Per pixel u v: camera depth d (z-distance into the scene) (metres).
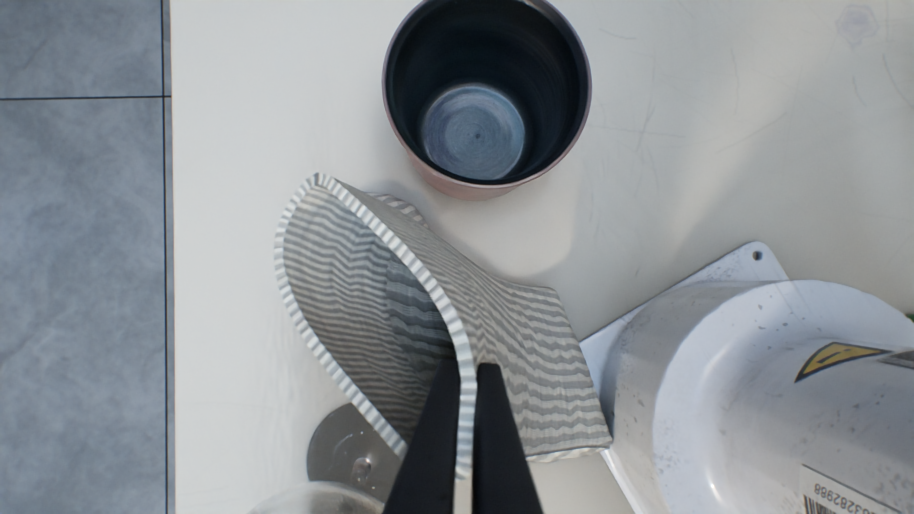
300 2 0.303
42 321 1.062
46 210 1.075
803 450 0.169
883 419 0.149
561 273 0.299
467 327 0.099
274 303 0.292
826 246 0.306
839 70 0.312
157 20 1.105
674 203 0.304
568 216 0.301
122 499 1.048
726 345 0.224
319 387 0.291
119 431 1.055
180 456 0.286
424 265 0.104
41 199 1.075
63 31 1.096
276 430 0.289
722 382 0.219
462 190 0.248
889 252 0.307
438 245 0.142
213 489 0.286
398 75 0.225
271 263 0.294
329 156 0.298
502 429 0.083
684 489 0.220
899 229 0.308
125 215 1.080
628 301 0.300
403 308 0.163
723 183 0.306
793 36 0.312
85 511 1.044
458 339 0.094
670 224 0.303
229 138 0.297
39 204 1.075
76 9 1.100
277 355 0.291
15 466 1.045
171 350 1.068
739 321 0.225
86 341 1.063
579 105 0.221
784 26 0.312
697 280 0.296
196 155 0.295
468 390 0.092
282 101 0.299
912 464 0.135
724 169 0.306
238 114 0.298
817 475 0.161
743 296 0.226
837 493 0.153
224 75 0.299
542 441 0.216
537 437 0.209
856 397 0.162
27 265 1.067
